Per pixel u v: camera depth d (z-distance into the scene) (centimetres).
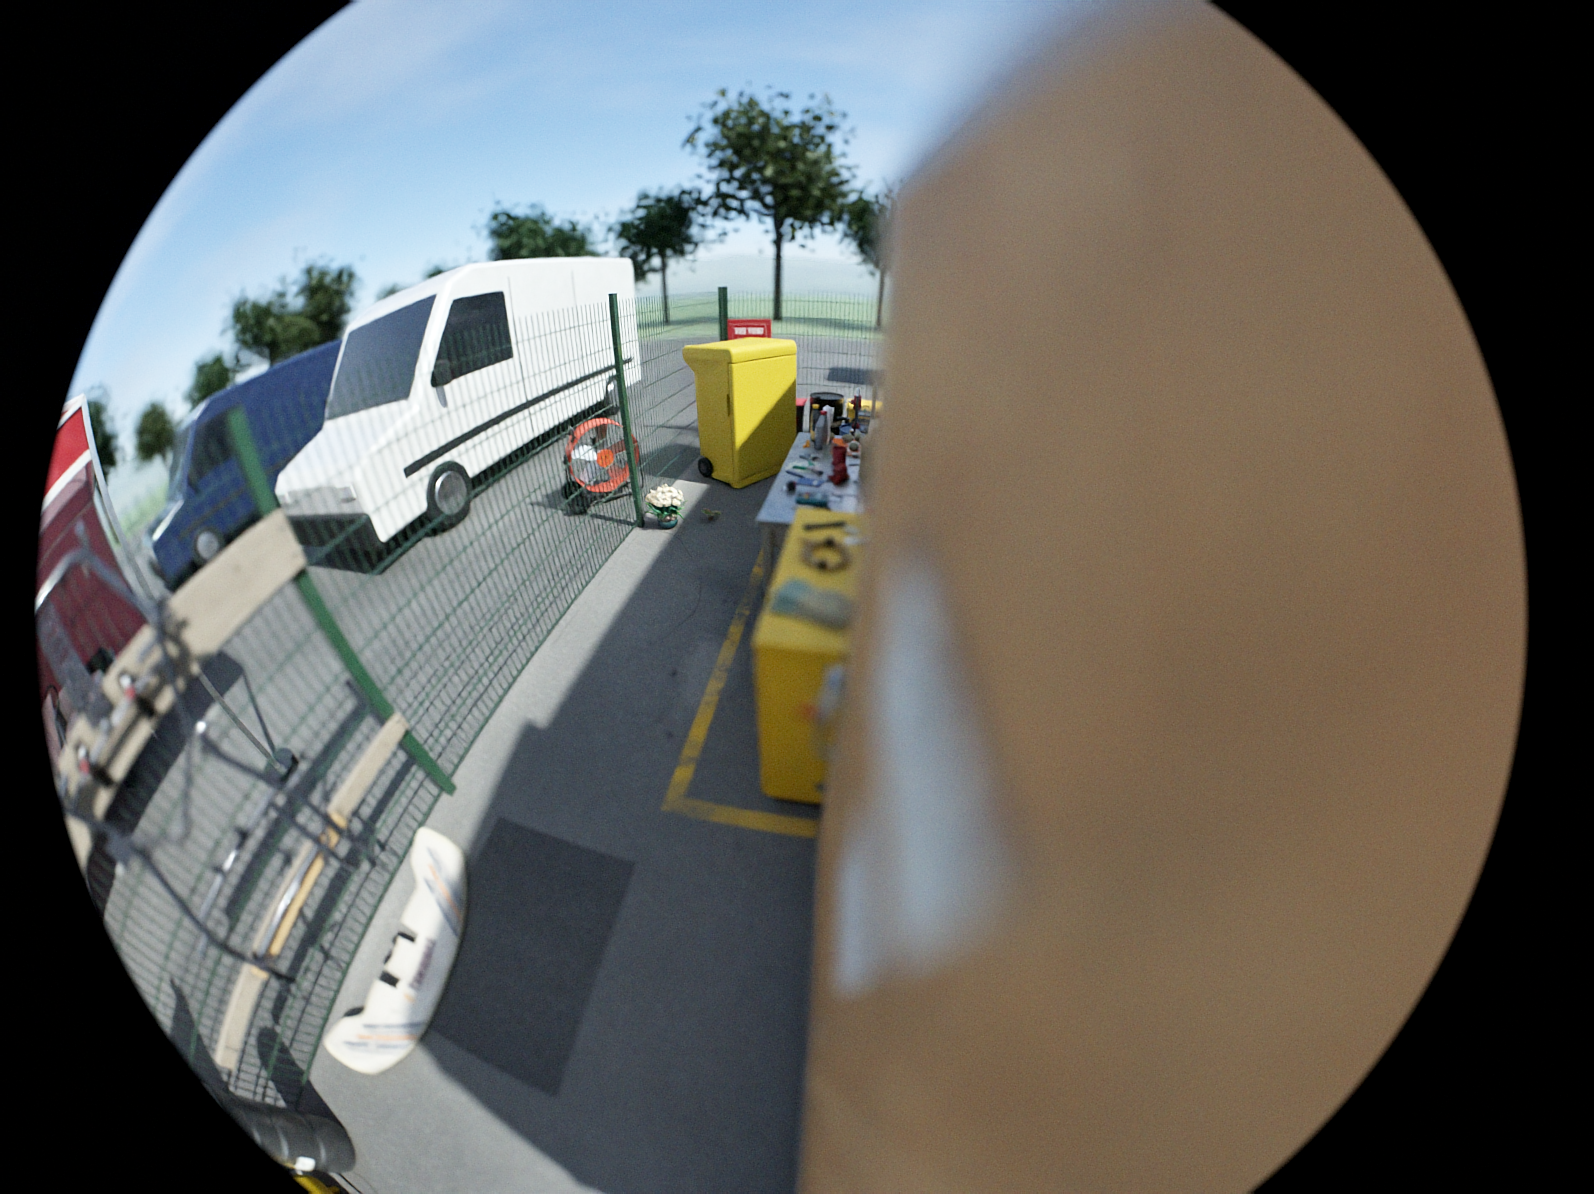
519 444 459.4
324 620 108.6
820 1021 73.7
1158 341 7.8
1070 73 6.4
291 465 290.3
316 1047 64.8
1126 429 9.8
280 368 415.2
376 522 287.3
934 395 30.0
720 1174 71.7
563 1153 69.6
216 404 310.5
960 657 24.4
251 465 72.1
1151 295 7.6
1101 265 9.3
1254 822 5.1
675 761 201.4
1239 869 5.1
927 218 27.1
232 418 61.2
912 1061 19.8
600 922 141.3
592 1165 68.2
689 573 316.5
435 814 166.3
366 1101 57.7
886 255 46.6
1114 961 7.8
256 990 48.9
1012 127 11.5
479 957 121.3
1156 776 8.3
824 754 96.3
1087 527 12.3
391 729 138.2
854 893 53.8
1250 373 5.2
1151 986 6.2
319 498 275.9
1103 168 7.5
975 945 16.5
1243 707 5.9
